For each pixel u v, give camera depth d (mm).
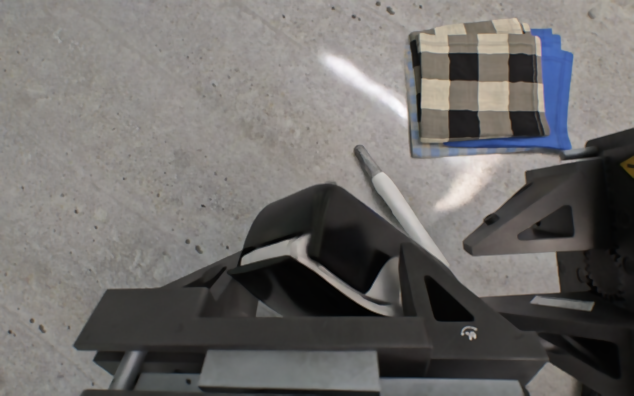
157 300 86
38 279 332
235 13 330
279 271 91
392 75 313
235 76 326
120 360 86
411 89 305
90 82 339
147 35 337
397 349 70
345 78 317
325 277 95
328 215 101
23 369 328
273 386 69
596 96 296
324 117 317
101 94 338
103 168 333
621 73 296
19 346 330
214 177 322
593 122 295
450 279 109
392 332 72
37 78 345
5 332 332
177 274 320
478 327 95
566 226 120
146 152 330
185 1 336
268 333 75
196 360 83
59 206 335
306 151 316
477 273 296
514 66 292
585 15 301
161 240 323
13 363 329
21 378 328
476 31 299
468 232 299
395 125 310
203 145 325
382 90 313
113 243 327
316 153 315
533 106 289
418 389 70
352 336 72
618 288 115
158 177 327
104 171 333
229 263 118
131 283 323
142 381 79
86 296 327
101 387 320
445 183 303
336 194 108
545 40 299
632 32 297
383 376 81
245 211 318
